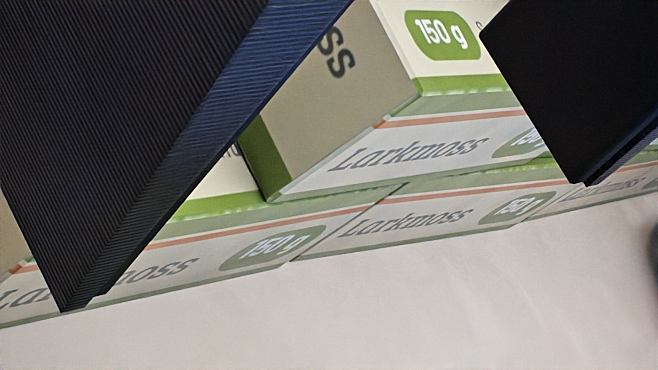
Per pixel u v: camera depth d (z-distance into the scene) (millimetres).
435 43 258
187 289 296
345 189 282
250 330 304
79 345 267
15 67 91
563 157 128
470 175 326
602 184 418
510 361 371
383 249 354
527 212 395
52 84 88
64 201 90
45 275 94
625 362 415
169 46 78
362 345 329
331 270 335
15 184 94
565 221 431
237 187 260
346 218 306
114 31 82
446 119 269
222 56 75
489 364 363
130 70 81
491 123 289
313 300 324
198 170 84
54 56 87
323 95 256
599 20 124
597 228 445
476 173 328
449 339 356
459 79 258
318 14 75
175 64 78
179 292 294
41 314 259
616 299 431
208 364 289
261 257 302
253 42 74
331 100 255
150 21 79
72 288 91
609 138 125
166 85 79
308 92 257
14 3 90
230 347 296
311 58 257
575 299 412
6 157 94
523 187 363
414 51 251
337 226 310
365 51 251
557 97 128
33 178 92
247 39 73
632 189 457
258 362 300
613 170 129
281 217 278
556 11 127
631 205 471
